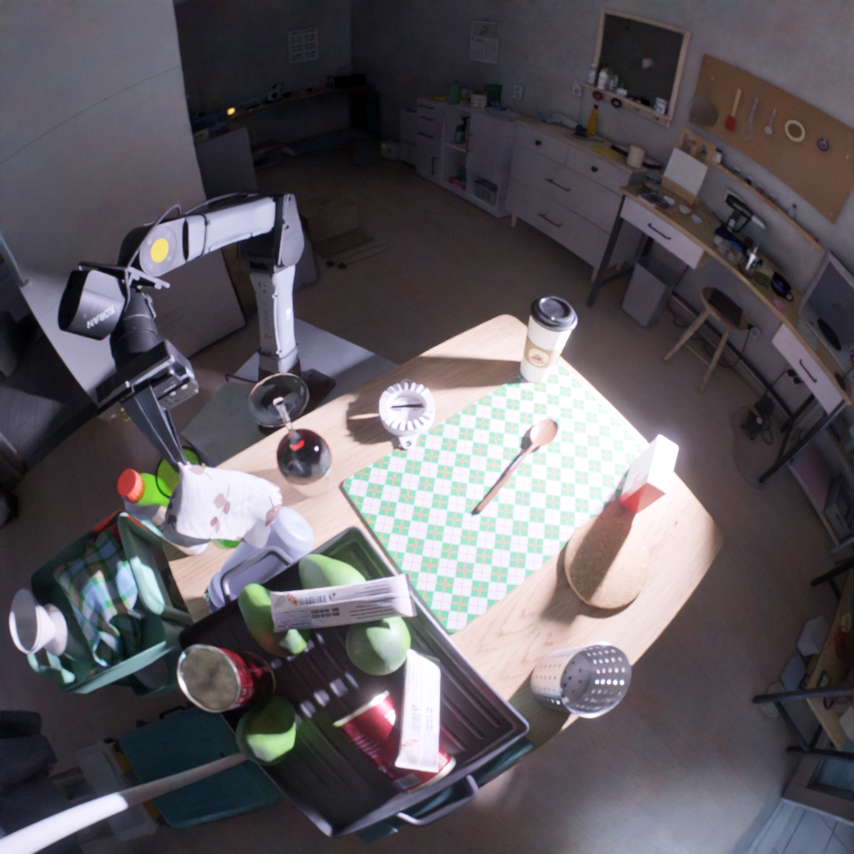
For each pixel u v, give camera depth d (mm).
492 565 585
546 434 706
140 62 563
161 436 335
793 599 1098
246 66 2359
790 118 689
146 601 447
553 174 1851
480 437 706
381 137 3511
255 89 2674
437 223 2413
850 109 432
